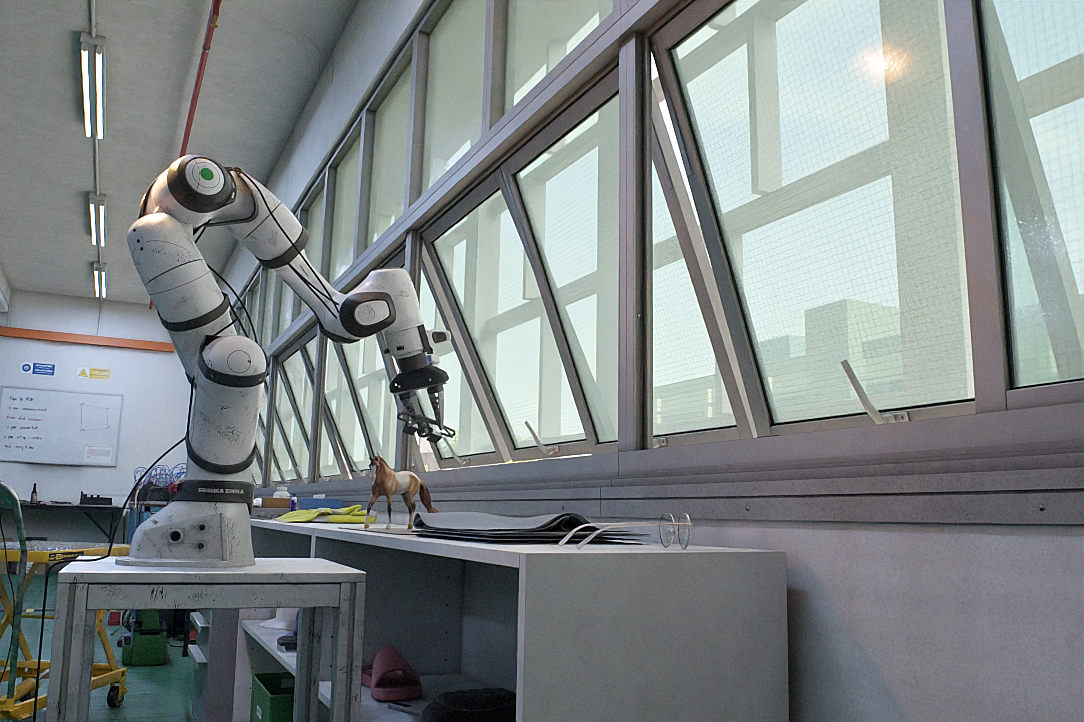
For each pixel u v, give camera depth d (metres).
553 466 1.873
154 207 1.500
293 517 2.581
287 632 2.616
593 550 1.059
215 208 1.499
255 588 1.300
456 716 1.411
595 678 0.977
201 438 1.438
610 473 1.658
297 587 1.326
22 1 4.077
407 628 1.992
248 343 1.425
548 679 0.951
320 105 4.702
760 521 1.216
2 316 9.664
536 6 3.289
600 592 0.997
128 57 4.615
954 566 0.927
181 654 4.576
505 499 1.988
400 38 3.310
